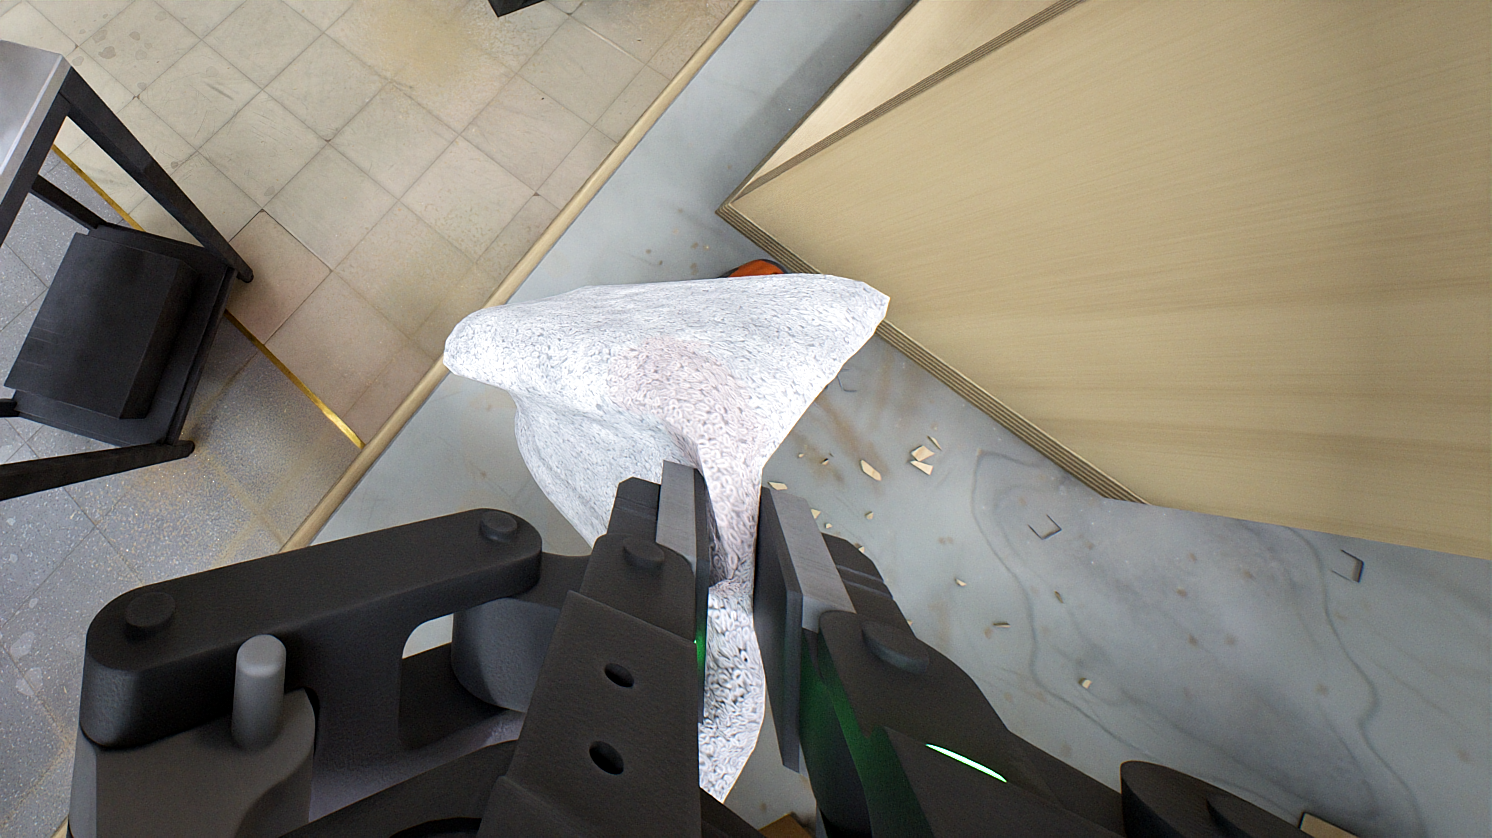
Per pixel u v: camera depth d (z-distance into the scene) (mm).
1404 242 164
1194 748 253
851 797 67
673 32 1307
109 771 56
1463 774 253
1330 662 262
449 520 86
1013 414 280
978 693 65
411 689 80
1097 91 178
